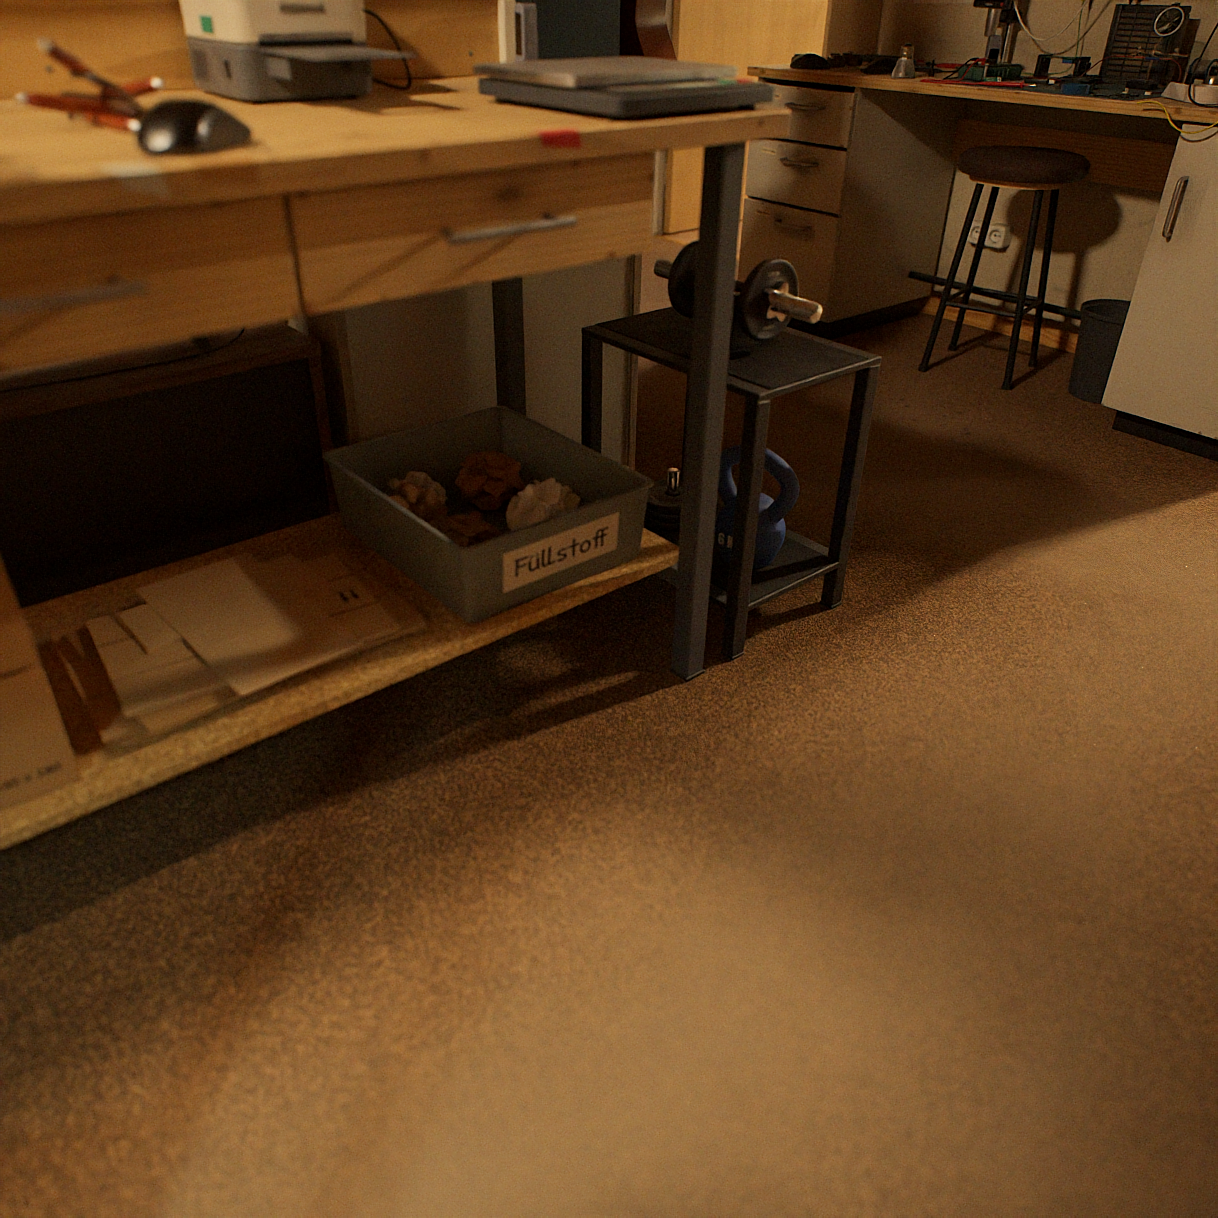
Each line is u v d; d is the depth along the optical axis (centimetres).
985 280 331.7
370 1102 103.5
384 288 99.8
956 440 254.8
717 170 124.8
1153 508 223.4
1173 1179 98.0
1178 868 132.5
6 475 140.9
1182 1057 109.2
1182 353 237.5
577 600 149.2
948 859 133.3
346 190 93.2
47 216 76.7
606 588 152.2
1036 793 144.4
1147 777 147.6
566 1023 111.6
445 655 136.6
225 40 115.5
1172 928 124.1
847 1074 106.9
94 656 129.9
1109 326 266.7
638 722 156.7
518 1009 113.0
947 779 146.6
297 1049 108.4
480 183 101.8
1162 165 275.1
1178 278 232.8
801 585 192.8
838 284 311.2
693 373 140.2
